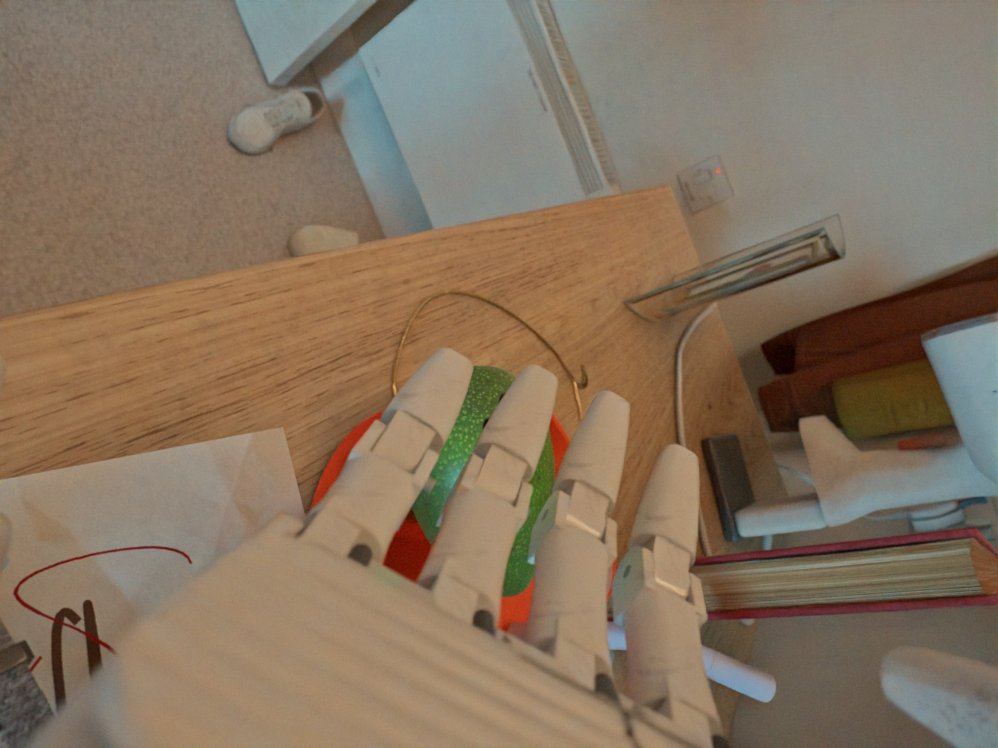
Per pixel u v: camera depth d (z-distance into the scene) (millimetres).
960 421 497
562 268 486
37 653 172
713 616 300
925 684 92
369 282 316
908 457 532
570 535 120
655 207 707
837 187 1103
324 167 1518
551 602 103
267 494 240
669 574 126
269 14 1378
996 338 470
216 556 218
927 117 1009
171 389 222
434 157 1398
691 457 152
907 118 1023
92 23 1144
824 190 1115
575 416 440
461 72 1304
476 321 378
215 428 231
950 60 973
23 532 177
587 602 105
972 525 632
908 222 1065
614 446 145
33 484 182
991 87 957
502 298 408
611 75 1241
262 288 265
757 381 1275
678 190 1242
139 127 1164
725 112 1158
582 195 1252
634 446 500
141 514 203
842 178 1095
